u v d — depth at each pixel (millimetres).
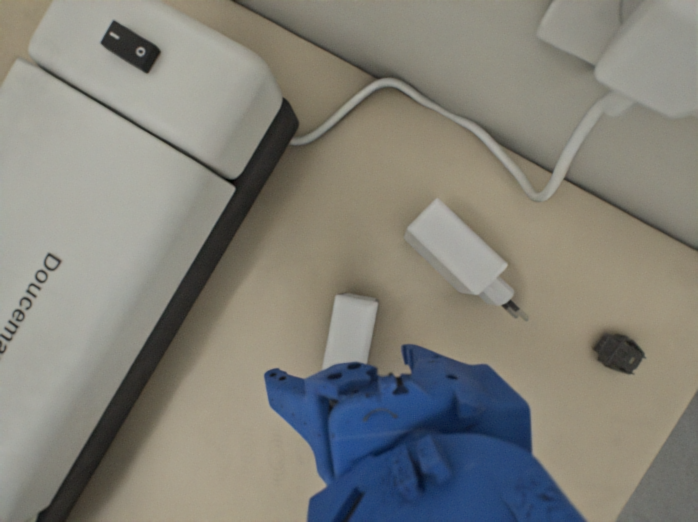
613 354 233
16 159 191
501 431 110
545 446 245
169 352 272
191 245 212
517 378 248
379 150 262
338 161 265
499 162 254
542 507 65
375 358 258
